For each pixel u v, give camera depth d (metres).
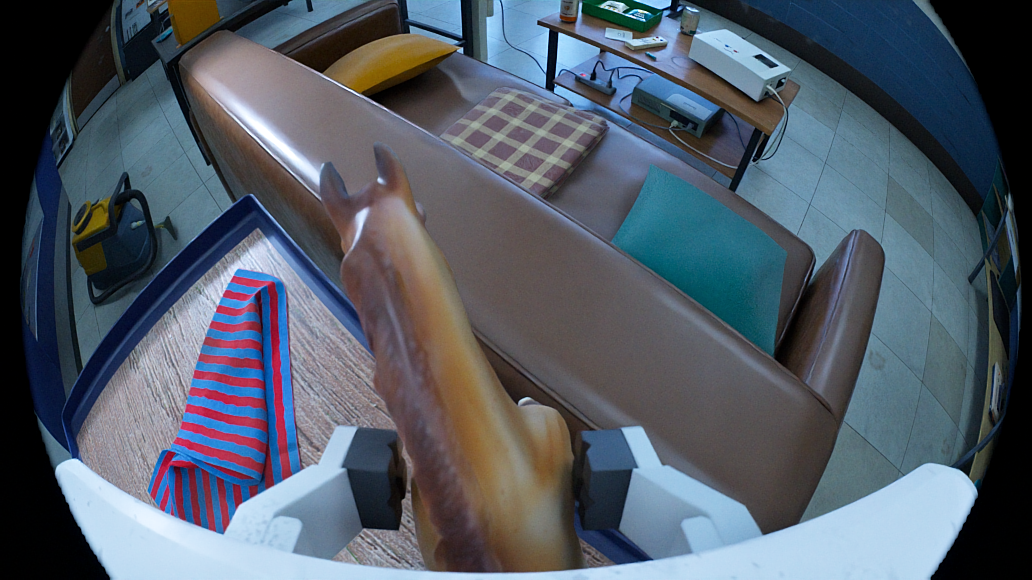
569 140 0.983
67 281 1.226
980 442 0.694
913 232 1.545
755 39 2.451
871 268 0.671
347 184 0.459
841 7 1.834
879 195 1.657
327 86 0.573
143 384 0.328
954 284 1.389
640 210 0.763
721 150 1.473
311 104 0.548
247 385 0.332
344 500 0.079
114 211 1.112
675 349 0.363
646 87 1.537
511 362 0.369
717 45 1.215
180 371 0.341
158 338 0.357
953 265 1.457
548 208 0.448
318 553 0.072
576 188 0.933
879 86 2.017
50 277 0.962
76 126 2.107
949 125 1.616
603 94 1.619
